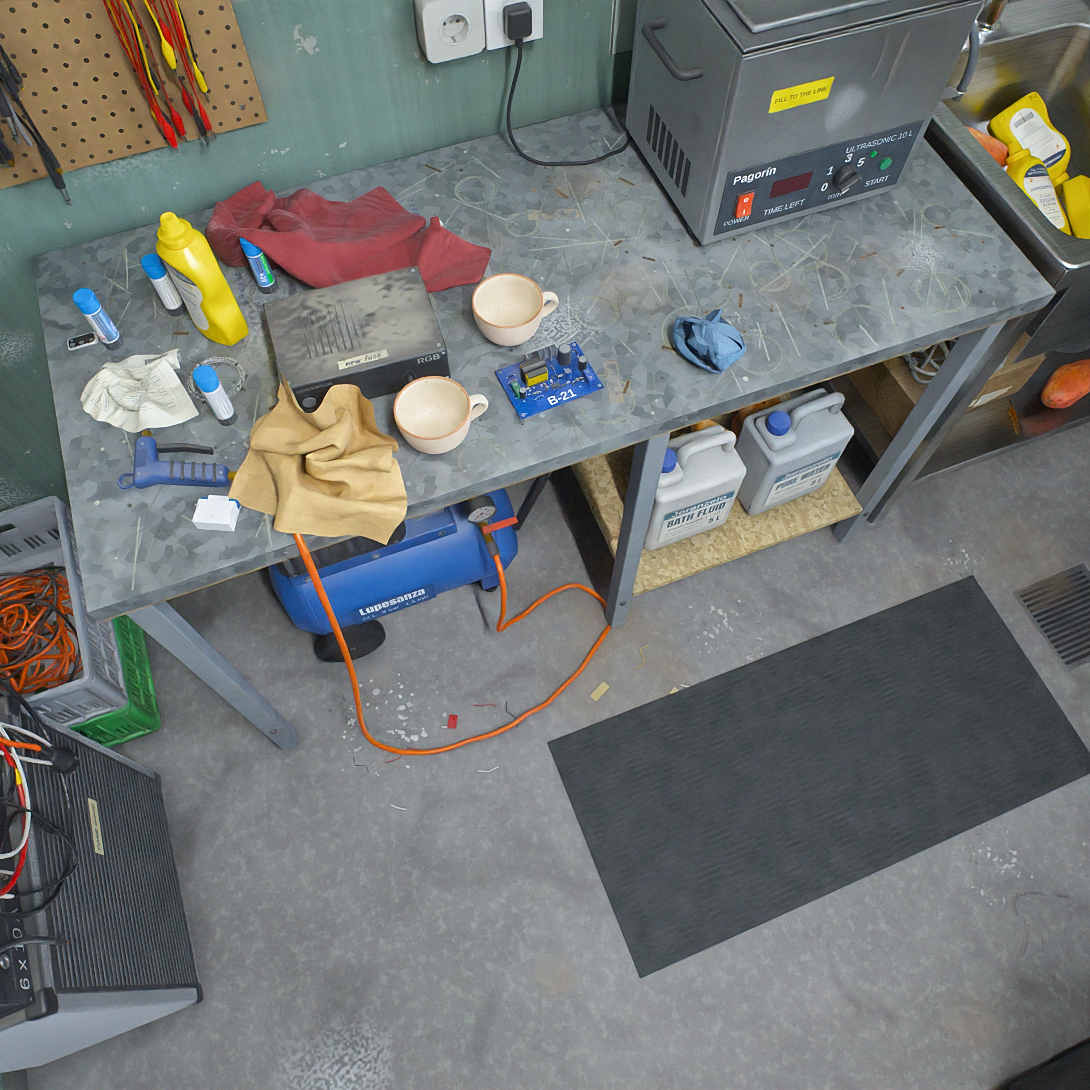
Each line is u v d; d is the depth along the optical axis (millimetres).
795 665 1844
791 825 1695
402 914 1620
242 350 1164
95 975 1193
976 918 1623
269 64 1137
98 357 1157
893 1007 1554
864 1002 1558
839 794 1723
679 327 1171
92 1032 1362
